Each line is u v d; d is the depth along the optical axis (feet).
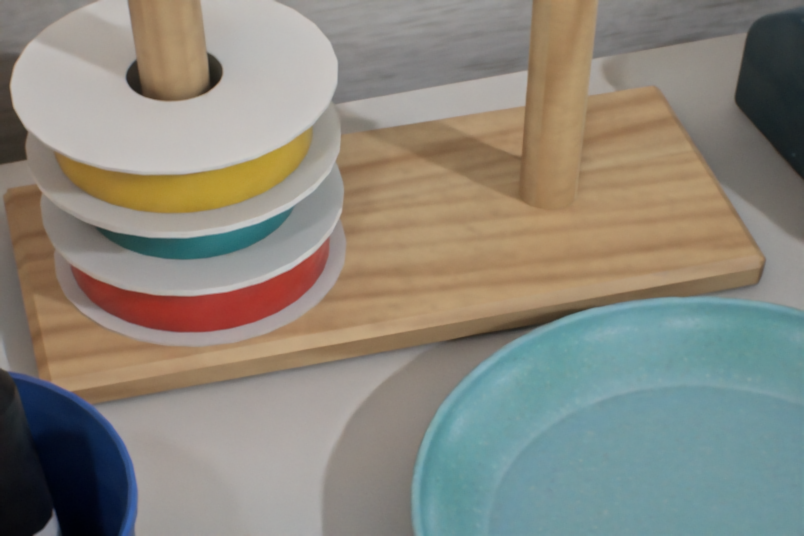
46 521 1.147
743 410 1.570
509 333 1.654
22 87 1.471
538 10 1.521
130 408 1.589
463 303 1.621
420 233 1.686
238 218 1.468
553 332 1.555
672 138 1.784
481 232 1.687
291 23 1.533
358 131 1.857
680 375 1.591
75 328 1.598
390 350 1.639
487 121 1.802
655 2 2.029
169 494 1.520
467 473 1.494
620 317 1.575
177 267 1.538
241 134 1.429
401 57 1.986
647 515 1.488
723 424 1.559
